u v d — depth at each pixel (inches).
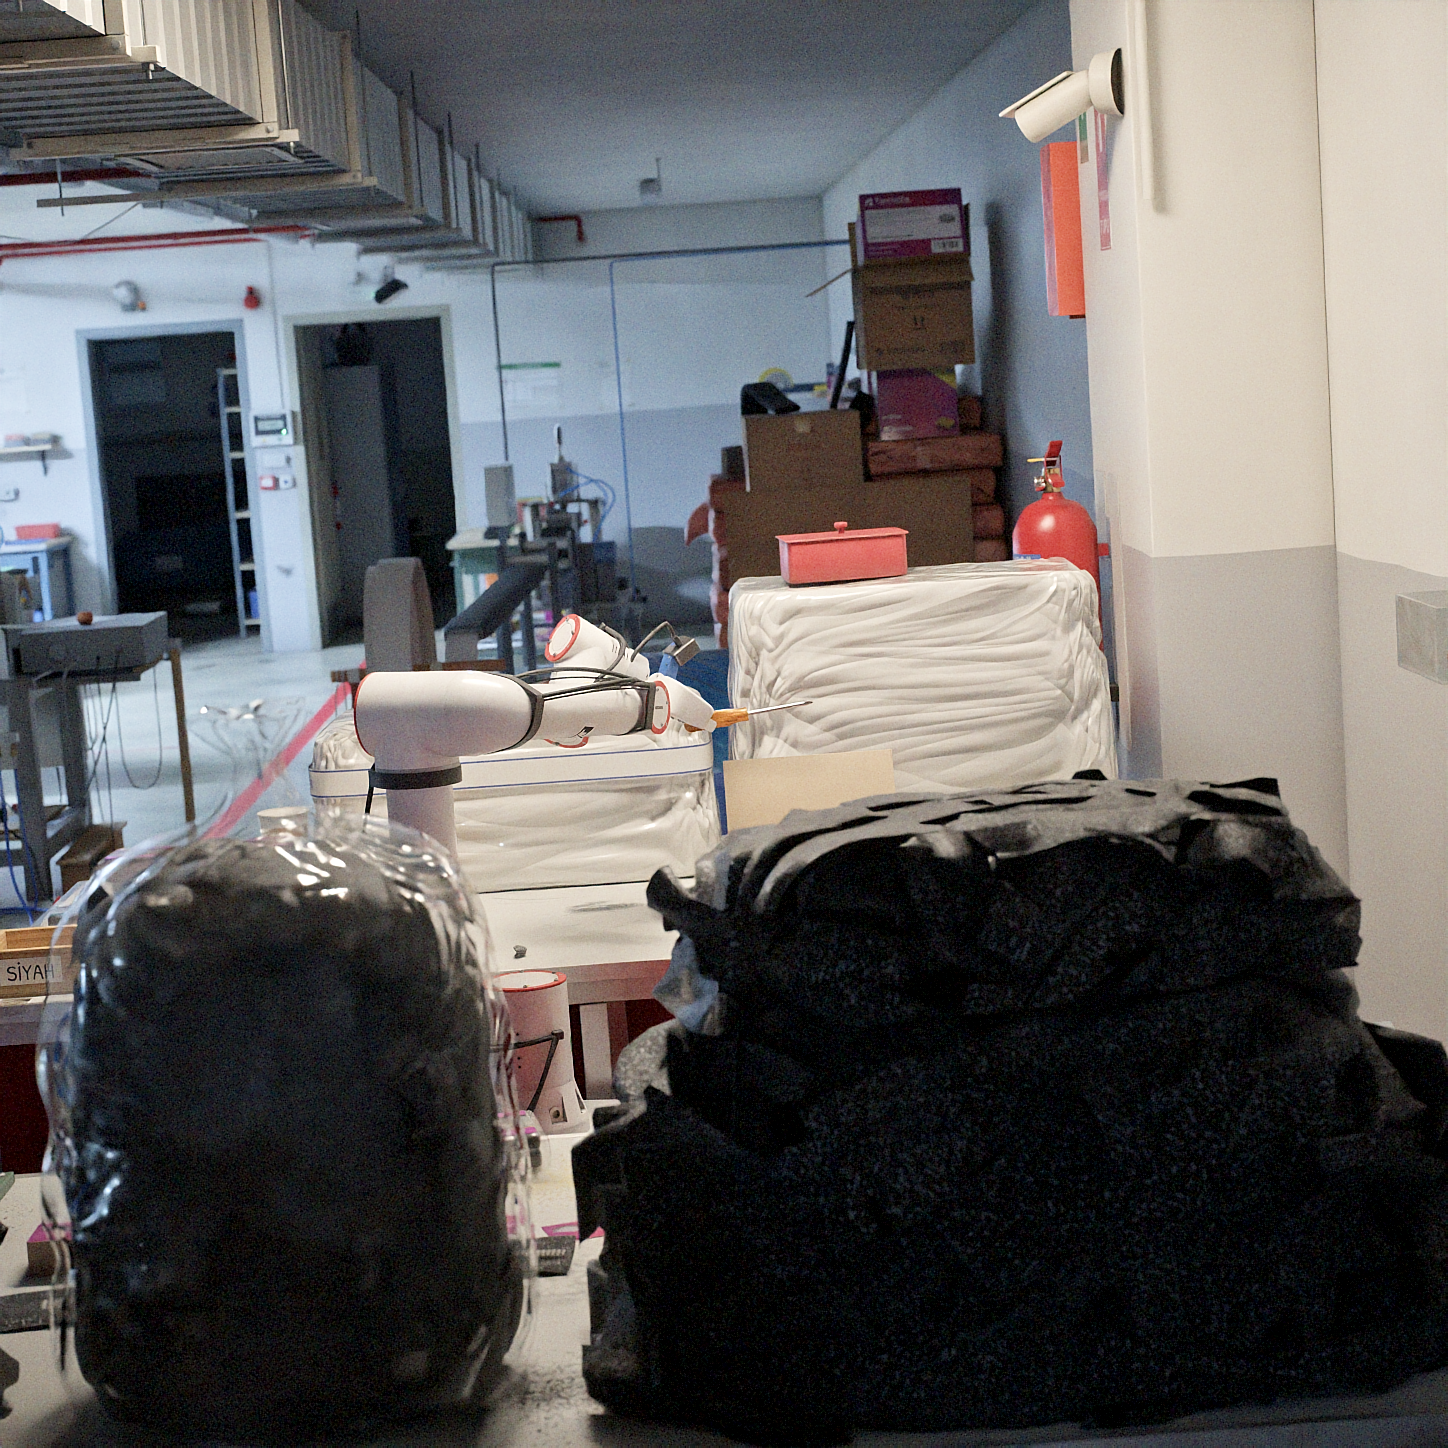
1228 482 192.07
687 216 729.14
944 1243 90.55
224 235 565.78
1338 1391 92.18
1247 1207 91.34
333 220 346.64
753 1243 91.15
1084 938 90.69
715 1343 91.90
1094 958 90.84
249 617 797.90
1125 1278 90.57
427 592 389.75
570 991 164.31
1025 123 193.55
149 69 158.78
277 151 244.75
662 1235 90.28
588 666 169.43
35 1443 95.49
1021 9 322.86
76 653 408.92
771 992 91.17
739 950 91.89
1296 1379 90.56
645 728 165.61
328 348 832.61
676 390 734.63
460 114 411.38
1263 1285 91.12
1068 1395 90.82
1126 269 195.01
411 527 908.81
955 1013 89.98
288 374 731.66
